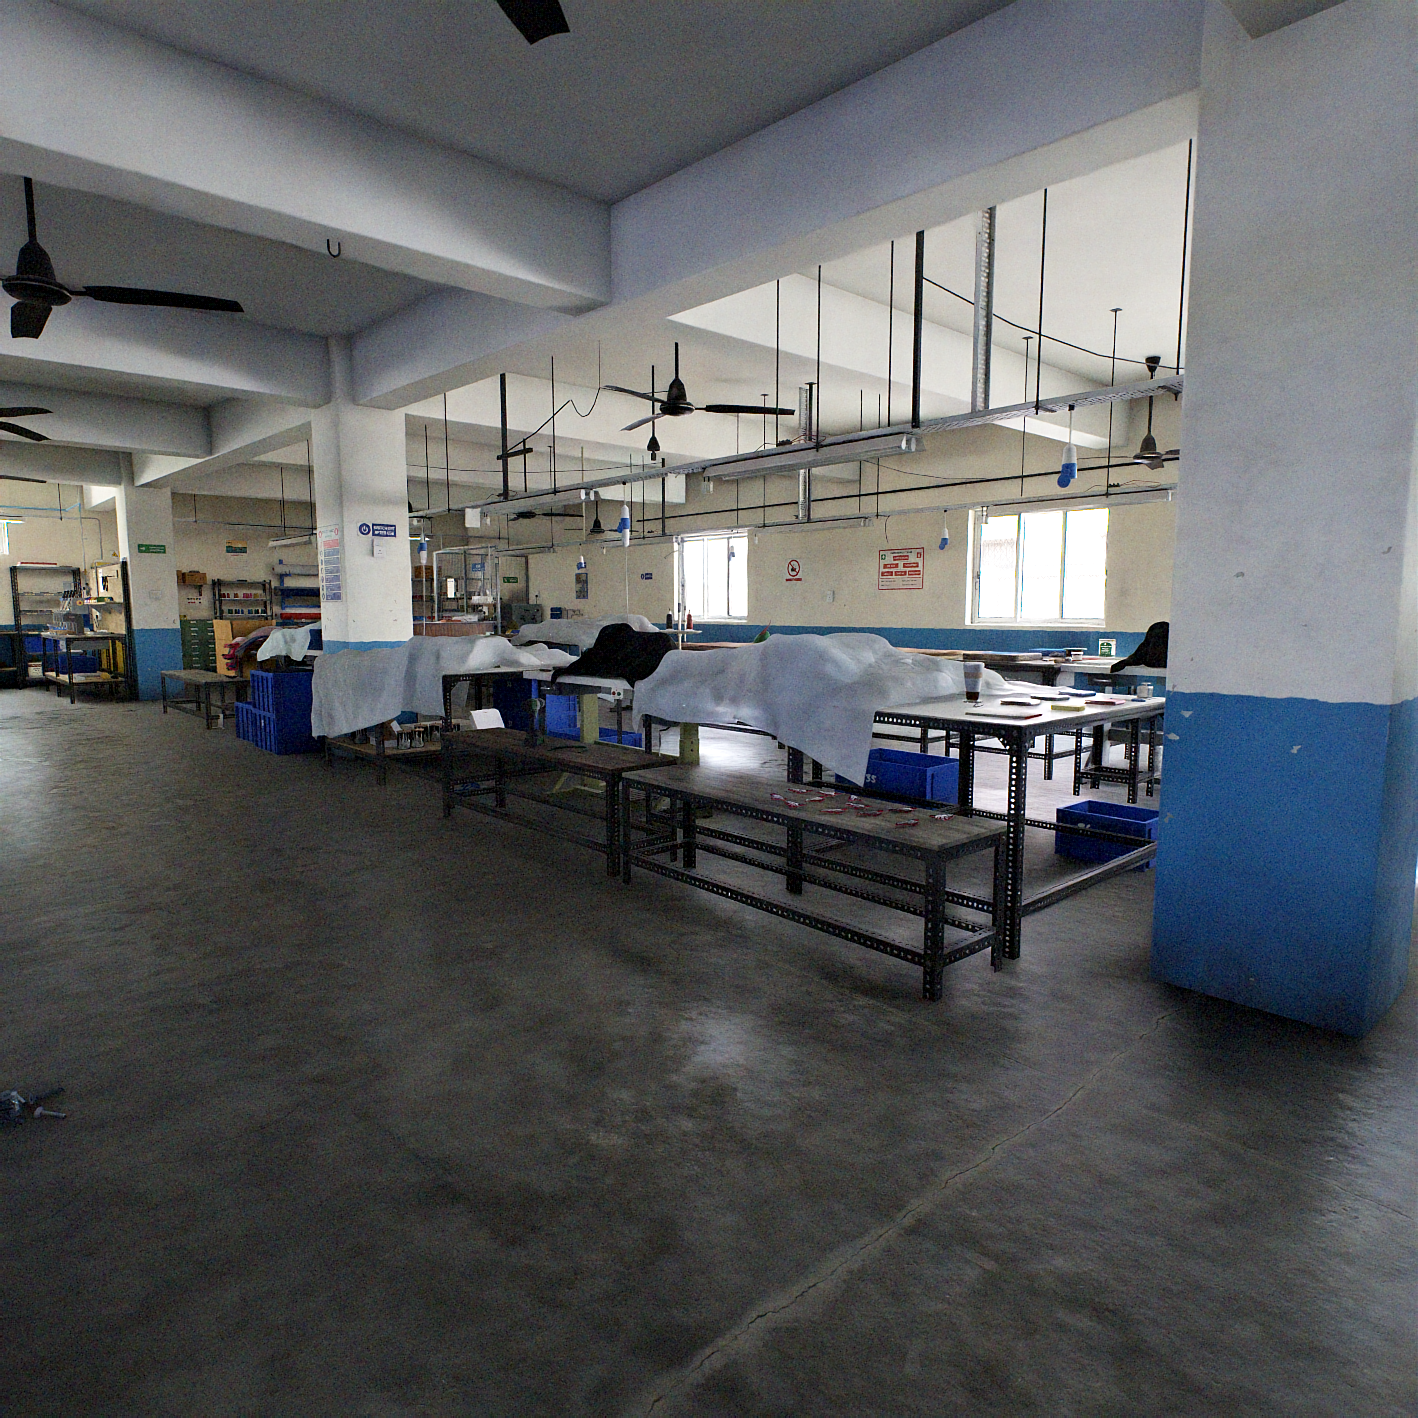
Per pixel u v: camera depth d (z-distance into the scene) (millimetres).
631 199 4275
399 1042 2365
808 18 2994
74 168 3074
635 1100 2085
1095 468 8544
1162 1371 1344
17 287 3285
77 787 5746
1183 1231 1646
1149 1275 1537
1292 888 2470
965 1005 2582
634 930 3186
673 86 3383
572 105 3510
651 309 4467
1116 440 8165
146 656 11192
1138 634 8399
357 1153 1883
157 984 2731
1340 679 2352
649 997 2637
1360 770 2335
